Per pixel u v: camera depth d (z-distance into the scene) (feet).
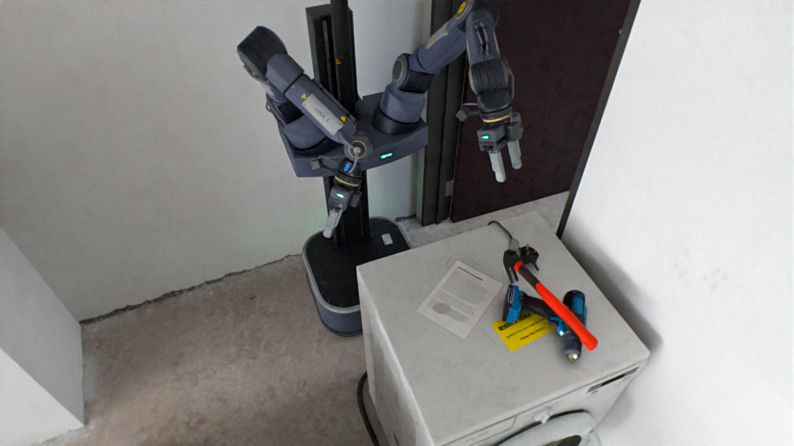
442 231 8.860
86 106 5.478
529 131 8.045
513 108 7.583
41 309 6.340
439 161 7.986
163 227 6.968
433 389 3.916
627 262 4.353
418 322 4.328
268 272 8.242
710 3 2.985
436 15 6.230
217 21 5.475
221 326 7.531
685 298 3.865
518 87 7.335
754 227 3.160
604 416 5.393
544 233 5.007
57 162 5.746
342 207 4.056
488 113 3.634
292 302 7.830
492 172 8.401
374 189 8.210
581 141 8.668
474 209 8.899
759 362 3.411
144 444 6.318
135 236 6.870
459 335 4.233
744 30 2.849
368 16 6.178
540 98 7.638
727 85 3.046
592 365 4.036
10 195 5.762
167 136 6.112
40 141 5.511
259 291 7.977
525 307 4.232
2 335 5.199
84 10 4.873
